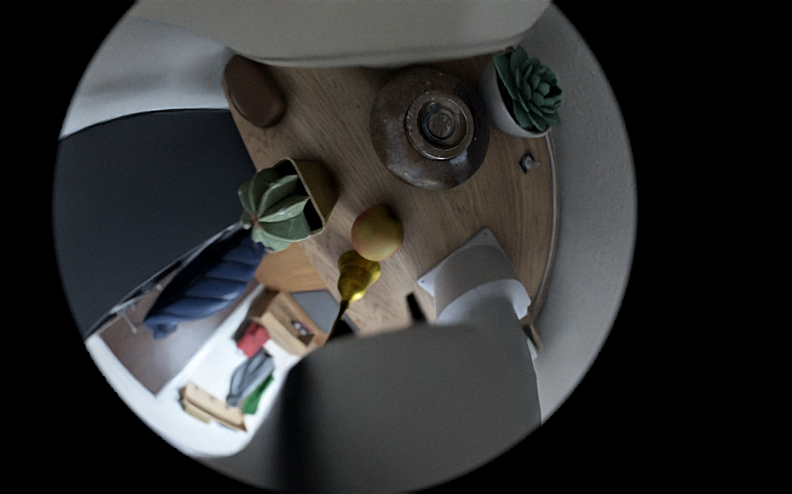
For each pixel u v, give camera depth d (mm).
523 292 111
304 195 160
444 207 187
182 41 95
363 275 219
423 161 131
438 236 202
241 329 1375
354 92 172
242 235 687
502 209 160
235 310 1437
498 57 60
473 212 176
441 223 195
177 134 219
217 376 823
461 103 91
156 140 175
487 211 169
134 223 124
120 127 95
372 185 207
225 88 218
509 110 88
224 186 305
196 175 251
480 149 112
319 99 187
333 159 210
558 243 134
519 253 165
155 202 166
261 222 129
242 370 1059
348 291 201
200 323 1034
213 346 1008
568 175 91
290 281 1647
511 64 56
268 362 1251
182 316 345
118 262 82
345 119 188
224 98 315
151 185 163
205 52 153
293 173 154
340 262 250
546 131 67
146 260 129
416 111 105
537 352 87
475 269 150
